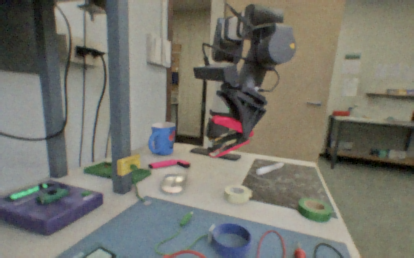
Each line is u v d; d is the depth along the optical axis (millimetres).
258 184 570
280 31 379
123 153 450
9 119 501
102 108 753
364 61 3519
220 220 392
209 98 2050
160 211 409
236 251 298
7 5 462
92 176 557
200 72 442
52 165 524
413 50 3295
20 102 517
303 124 1862
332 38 1687
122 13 400
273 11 436
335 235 372
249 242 310
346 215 1949
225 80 375
